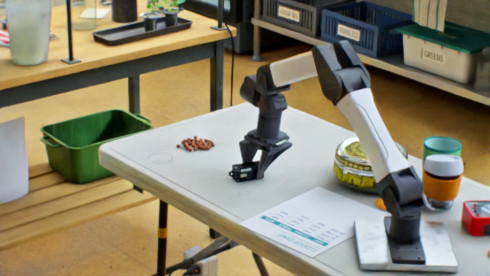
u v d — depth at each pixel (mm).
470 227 2274
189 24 3479
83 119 3845
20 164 3518
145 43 3329
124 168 2601
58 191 3593
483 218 2256
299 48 5956
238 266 3616
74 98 5128
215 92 3578
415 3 4654
